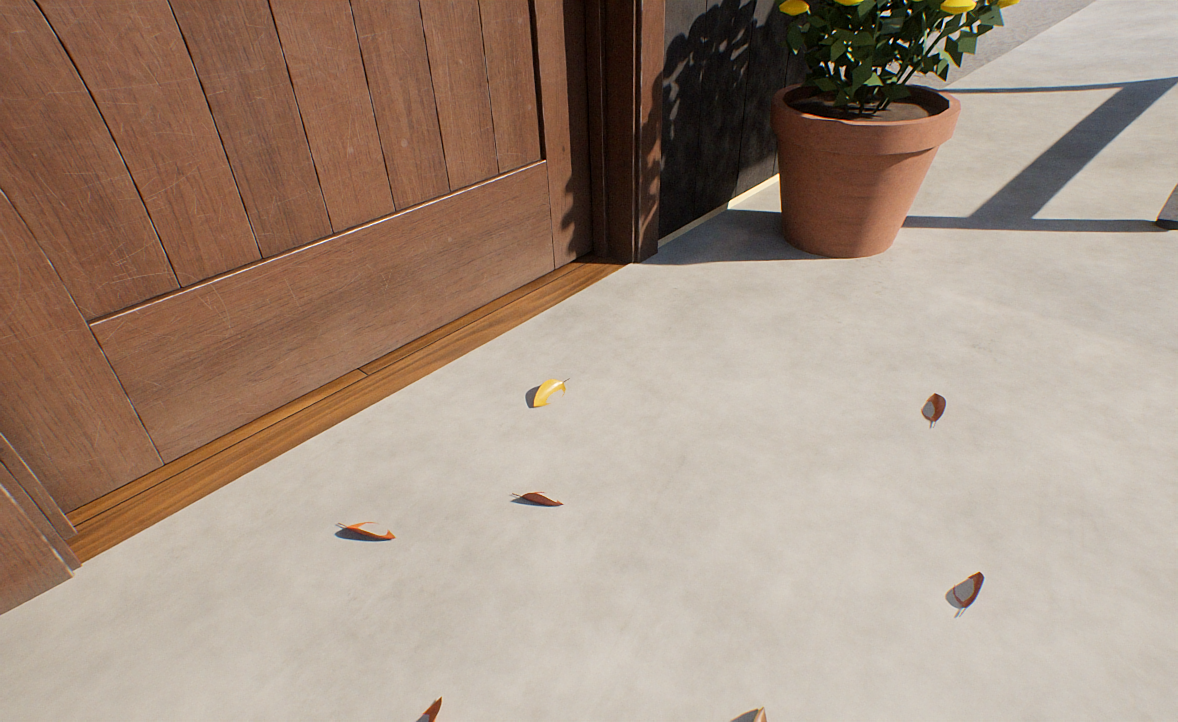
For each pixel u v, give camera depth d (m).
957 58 1.091
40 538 0.685
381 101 0.891
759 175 1.511
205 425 0.867
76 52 0.658
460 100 0.979
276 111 0.799
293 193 0.849
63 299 0.708
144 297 0.769
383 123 0.904
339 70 0.836
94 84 0.673
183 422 0.845
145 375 0.792
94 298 0.734
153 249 0.758
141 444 0.817
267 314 0.873
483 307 1.160
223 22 0.729
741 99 1.343
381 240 0.955
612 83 1.117
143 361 0.784
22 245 0.671
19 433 0.727
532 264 1.200
